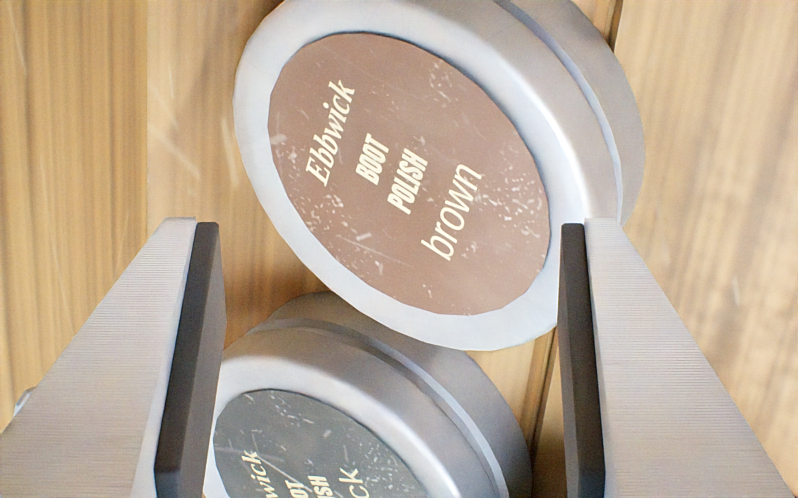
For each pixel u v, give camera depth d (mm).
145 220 469
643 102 372
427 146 369
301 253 405
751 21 348
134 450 141
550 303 375
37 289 436
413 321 398
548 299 374
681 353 152
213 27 423
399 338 434
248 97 387
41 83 402
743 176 369
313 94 377
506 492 437
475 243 377
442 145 367
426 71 358
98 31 414
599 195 358
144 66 438
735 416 144
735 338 393
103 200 447
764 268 379
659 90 368
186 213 464
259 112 389
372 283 399
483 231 374
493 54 347
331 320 437
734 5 348
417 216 381
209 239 170
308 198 395
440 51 354
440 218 378
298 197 396
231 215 455
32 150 410
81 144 427
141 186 460
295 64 375
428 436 419
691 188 378
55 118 413
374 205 386
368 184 383
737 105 360
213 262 168
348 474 437
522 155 357
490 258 377
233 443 454
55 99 410
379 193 383
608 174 360
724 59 356
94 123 429
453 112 360
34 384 453
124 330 155
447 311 392
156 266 164
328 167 387
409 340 434
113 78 428
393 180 379
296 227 402
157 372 150
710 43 356
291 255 452
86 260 451
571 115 352
